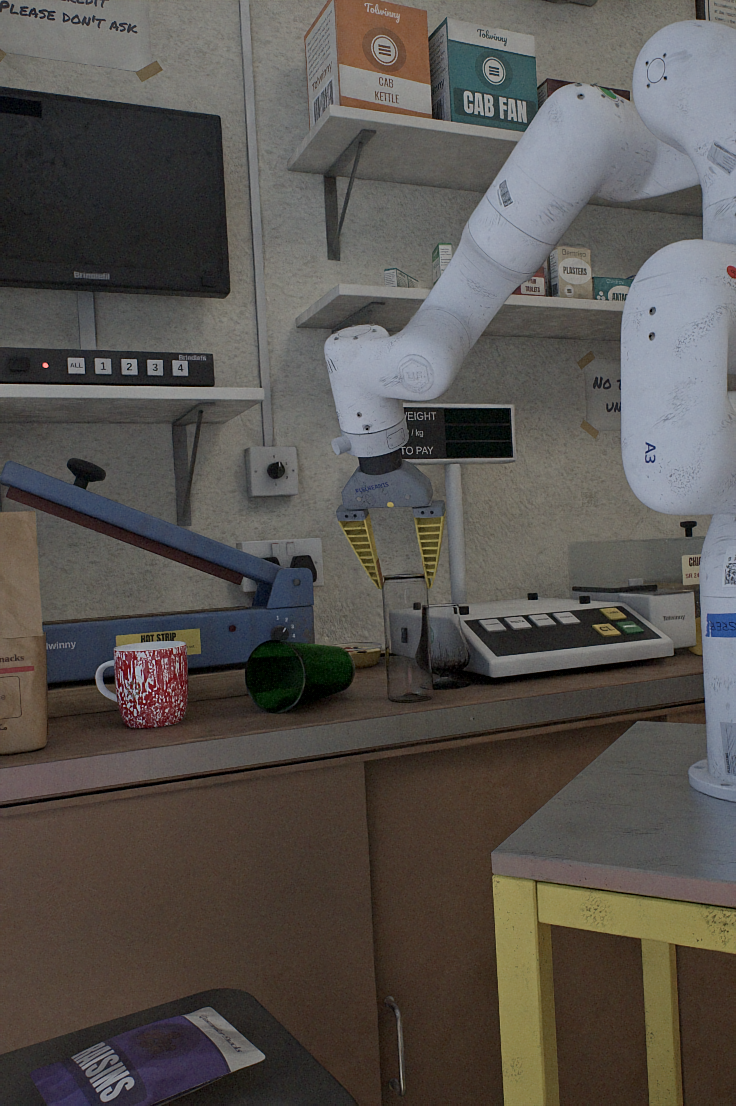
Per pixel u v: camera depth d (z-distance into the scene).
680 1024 1.237
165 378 1.308
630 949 1.227
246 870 1.003
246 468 1.585
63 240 1.389
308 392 1.640
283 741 1.012
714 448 0.638
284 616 1.271
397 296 1.467
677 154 0.833
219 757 0.985
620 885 0.571
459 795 1.128
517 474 1.808
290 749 1.015
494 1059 1.145
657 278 0.658
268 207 1.613
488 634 1.273
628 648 1.295
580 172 0.807
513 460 1.629
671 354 0.649
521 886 0.602
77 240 1.396
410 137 1.517
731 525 0.726
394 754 1.068
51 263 1.382
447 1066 1.120
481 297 0.987
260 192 1.607
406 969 1.099
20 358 1.227
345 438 1.021
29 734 0.949
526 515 1.815
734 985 1.271
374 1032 1.061
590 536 1.874
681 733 0.928
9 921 0.910
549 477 1.836
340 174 1.654
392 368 0.943
